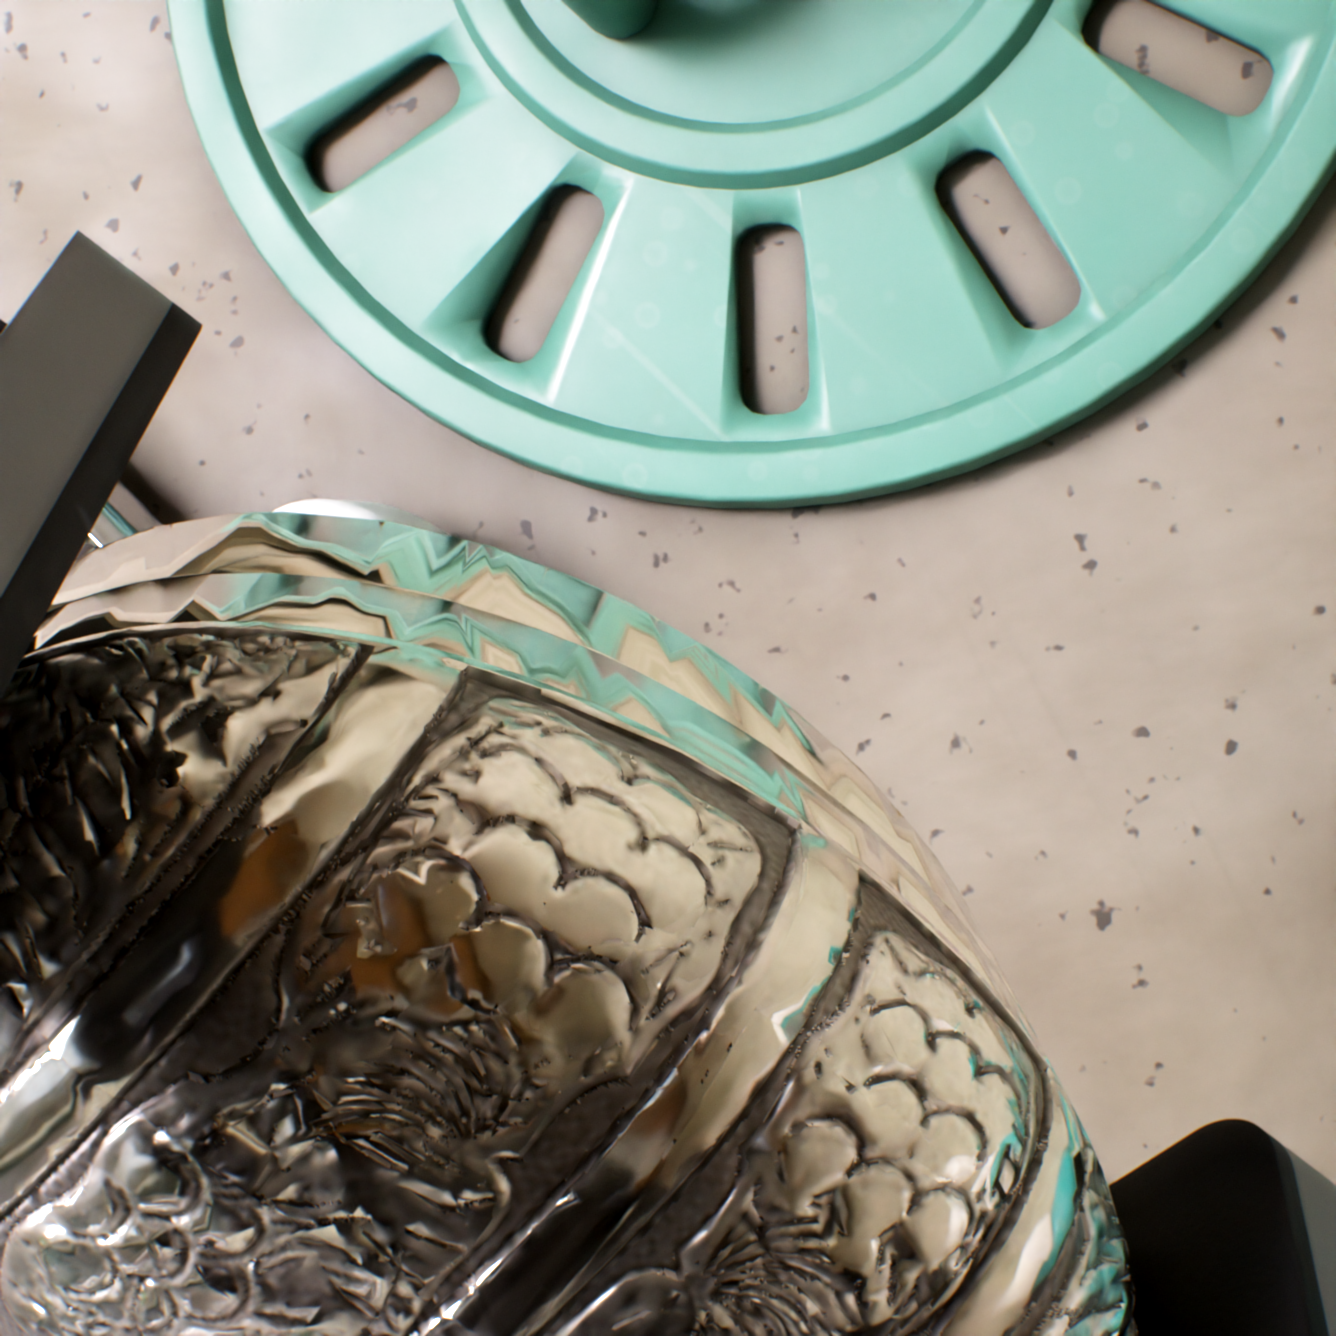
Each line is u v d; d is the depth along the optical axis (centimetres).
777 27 30.6
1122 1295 9.5
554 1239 8.3
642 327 31.4
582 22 31.4
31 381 7.6
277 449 33.4
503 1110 8.2
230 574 9.8
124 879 8.1
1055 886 30.5
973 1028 9.1
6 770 8.3
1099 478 30.2
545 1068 8.2
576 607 10.7
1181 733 30.0
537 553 32.4
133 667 8.6
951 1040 8.9
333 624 9.1
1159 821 30.1
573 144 31.6
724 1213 8.4
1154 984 30.2
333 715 8.4
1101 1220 9.5
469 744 8.5
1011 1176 9.0
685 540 31.8
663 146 30.9
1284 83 28.9
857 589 31.1
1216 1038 30.0
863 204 30.5
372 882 8.1
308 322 33.2
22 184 34.5
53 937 8.1
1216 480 29.7
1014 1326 9.0
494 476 32.5
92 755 8.2
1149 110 29.4
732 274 31.0
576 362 31.7
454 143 32.1
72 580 10.4
